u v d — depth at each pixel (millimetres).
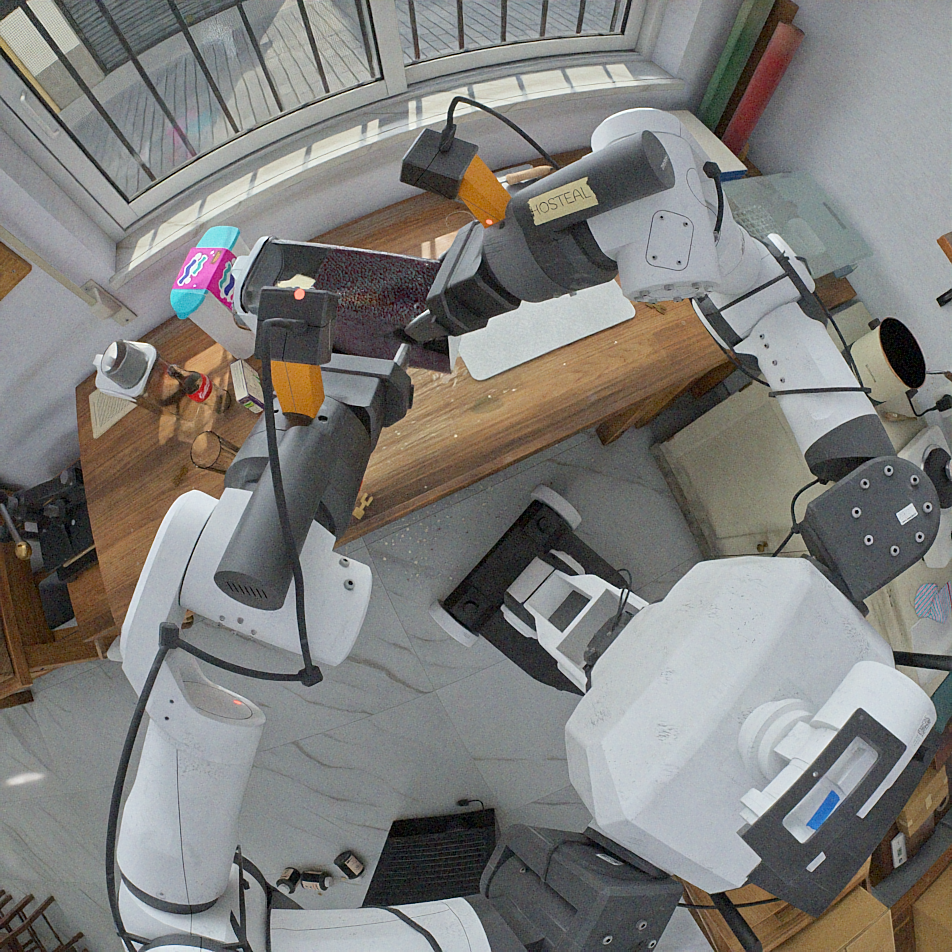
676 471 1501
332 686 1477
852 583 259
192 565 185
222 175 689
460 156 247
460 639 1339
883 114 498
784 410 376
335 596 217
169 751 156
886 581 241
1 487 892
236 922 138
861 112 545
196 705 177
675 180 203
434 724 1447
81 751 1349
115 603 695
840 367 321
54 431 894
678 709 258
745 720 234
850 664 233
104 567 711
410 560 1578
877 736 126
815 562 302
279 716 1446
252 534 174
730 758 227
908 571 688
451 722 1449
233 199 672
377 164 774
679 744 240
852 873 178
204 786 158
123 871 121
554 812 1359
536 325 801
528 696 1468
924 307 664
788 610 252
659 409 1435
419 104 720
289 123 662
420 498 739
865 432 291
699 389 1641
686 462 1410
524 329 799
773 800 150
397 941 170
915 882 591
